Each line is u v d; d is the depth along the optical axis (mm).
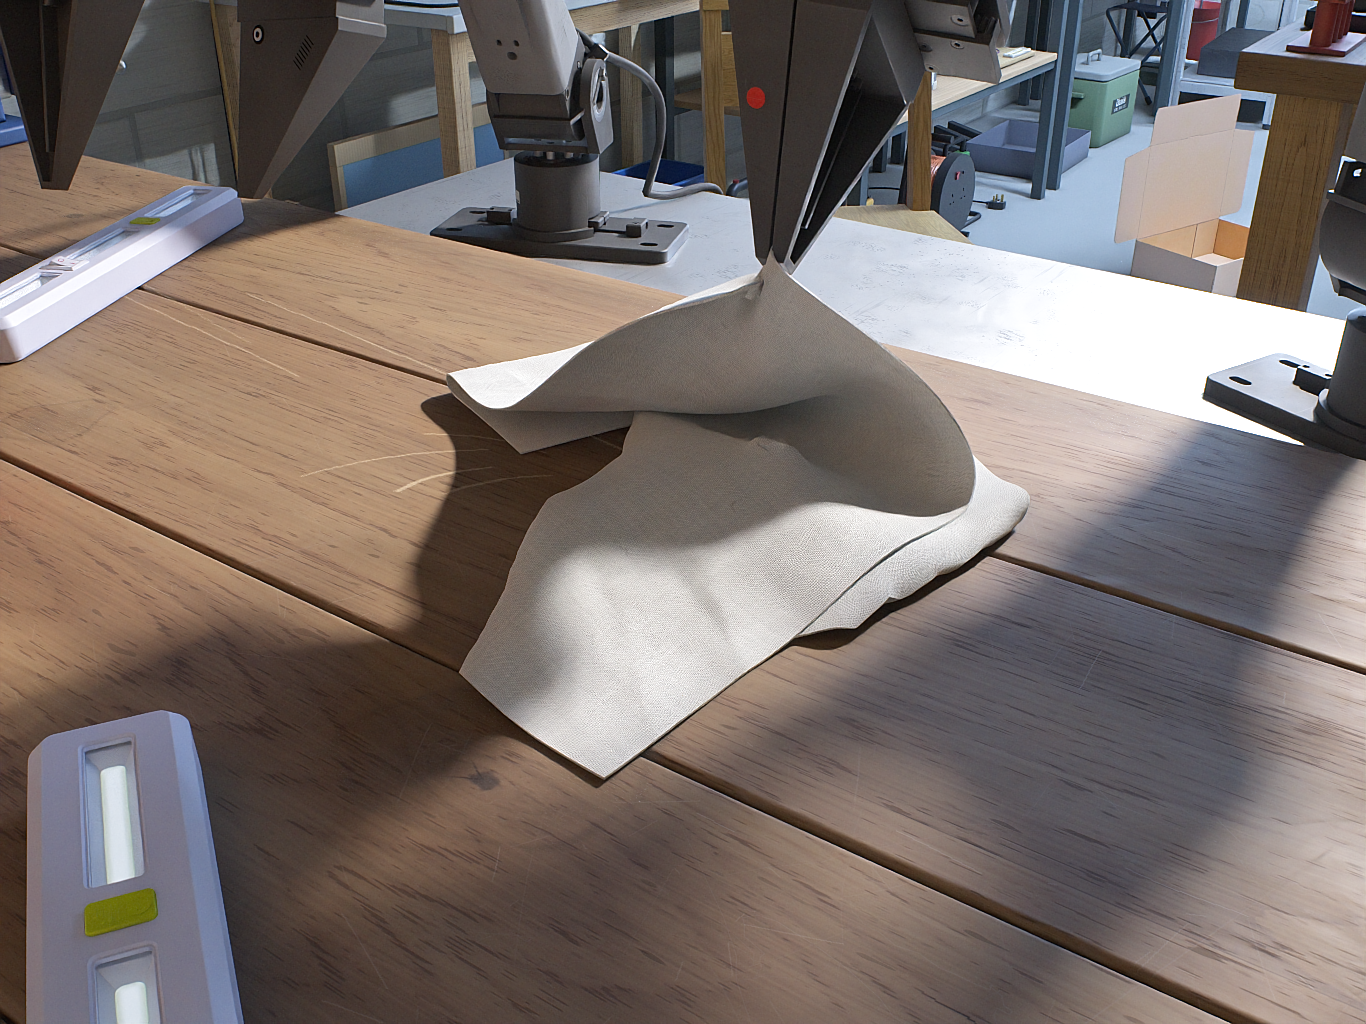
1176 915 328
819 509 468
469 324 683
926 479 520
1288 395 743
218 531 498
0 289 669
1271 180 1436
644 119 3313
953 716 399
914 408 510
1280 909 330
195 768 351
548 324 682
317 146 2495
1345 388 698
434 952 319
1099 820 359
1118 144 4680
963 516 492
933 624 442
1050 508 511
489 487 527
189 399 603
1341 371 700
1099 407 592
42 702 405
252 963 316
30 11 484
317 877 341
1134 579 466
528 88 902
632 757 380
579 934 324
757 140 453
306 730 394
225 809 364
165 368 635
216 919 304
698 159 3560
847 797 368
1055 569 473
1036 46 5222
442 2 1996
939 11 441
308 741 389
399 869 344
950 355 820
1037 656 426
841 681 415
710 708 403
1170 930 324
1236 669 419
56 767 345
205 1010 277
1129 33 6045
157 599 457
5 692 410
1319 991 307
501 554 482
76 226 839
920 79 477
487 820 360
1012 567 474
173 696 408
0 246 811
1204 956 317
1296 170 1417
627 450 502
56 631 439
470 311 699
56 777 341
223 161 2332
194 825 329
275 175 567
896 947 320
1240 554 481
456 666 424
